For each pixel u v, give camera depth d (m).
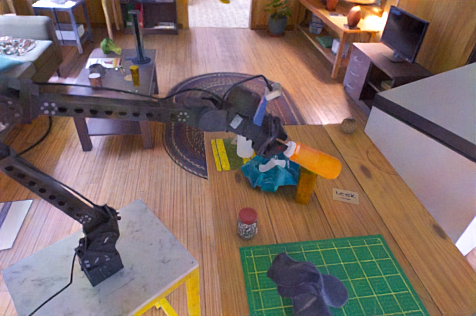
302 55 4.283
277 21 4.693
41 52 2.836
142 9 4.569
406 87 1.600
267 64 3.970
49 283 0.855
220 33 4.837
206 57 4.043
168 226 1.901
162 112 0.688
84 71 2.530
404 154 1.487
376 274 0.880
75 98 0.611
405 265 0.912
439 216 1.424
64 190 0.720
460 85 1.652
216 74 3.635
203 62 3.911
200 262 1.721
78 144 2.483
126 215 1.054
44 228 1.842
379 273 0.883
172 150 2.475
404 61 2.865
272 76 3.693
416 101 1.479
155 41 4.408
